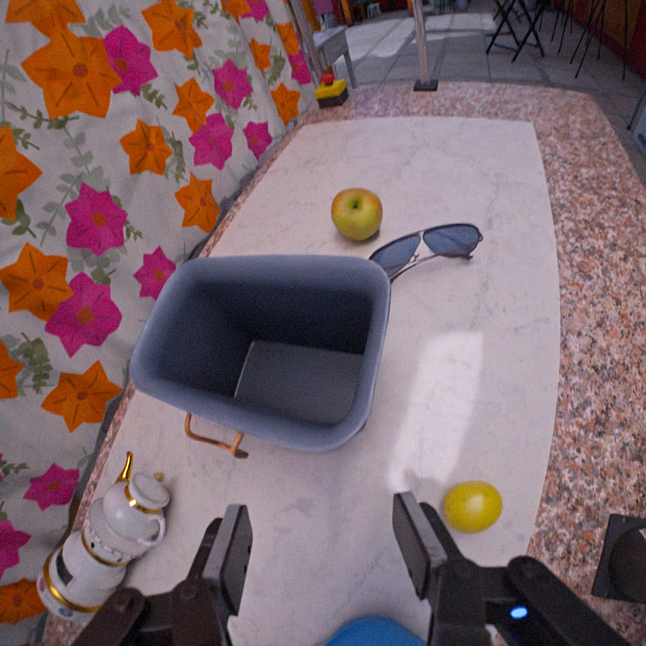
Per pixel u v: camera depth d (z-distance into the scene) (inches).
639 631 3.81
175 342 9.92
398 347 11.82
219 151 19.59
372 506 9.29
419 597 2.64
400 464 9.70
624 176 11.62
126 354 16.23
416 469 9.44
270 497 10.49
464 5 136.36
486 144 16.09
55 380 12.10
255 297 10.01
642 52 48.46
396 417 10.55
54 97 8.54
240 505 3.78
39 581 7.23
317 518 9.62
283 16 18.91
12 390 10.10
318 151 21.15
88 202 11.81
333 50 46.03
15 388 10.25
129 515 8.98
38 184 9.02
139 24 10.32
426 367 11.06
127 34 9.83
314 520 9.61
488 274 11.95
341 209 13.22
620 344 8.55
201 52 14.78
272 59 20.49
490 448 8.91
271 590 8.63
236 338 12.98
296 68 23.66
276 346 13.47
